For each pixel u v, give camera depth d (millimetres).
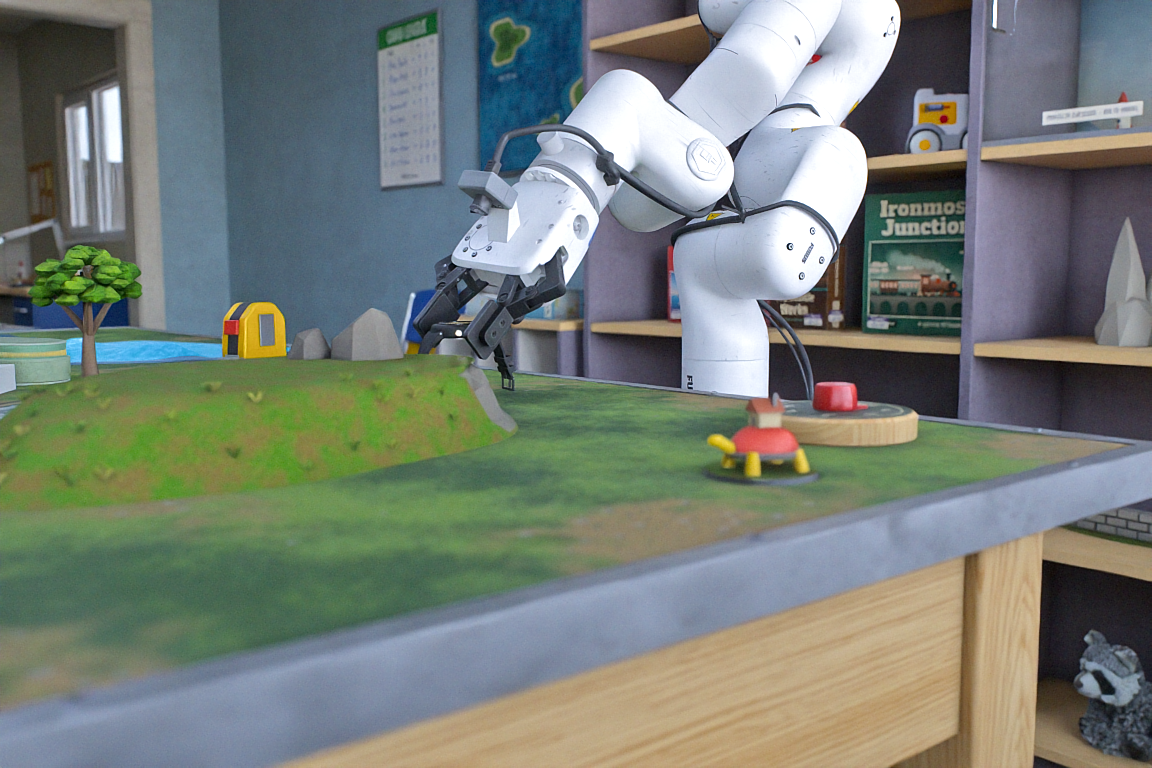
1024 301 2183
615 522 465
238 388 586
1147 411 2182
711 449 649
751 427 564
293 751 299
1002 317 2136
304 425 578
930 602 608
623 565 394
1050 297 2248
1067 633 2342
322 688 303
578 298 3119
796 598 433
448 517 476
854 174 1149
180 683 284
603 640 369
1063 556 1974
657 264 3056
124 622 337
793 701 538
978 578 624
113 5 5117
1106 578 2269
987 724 639
